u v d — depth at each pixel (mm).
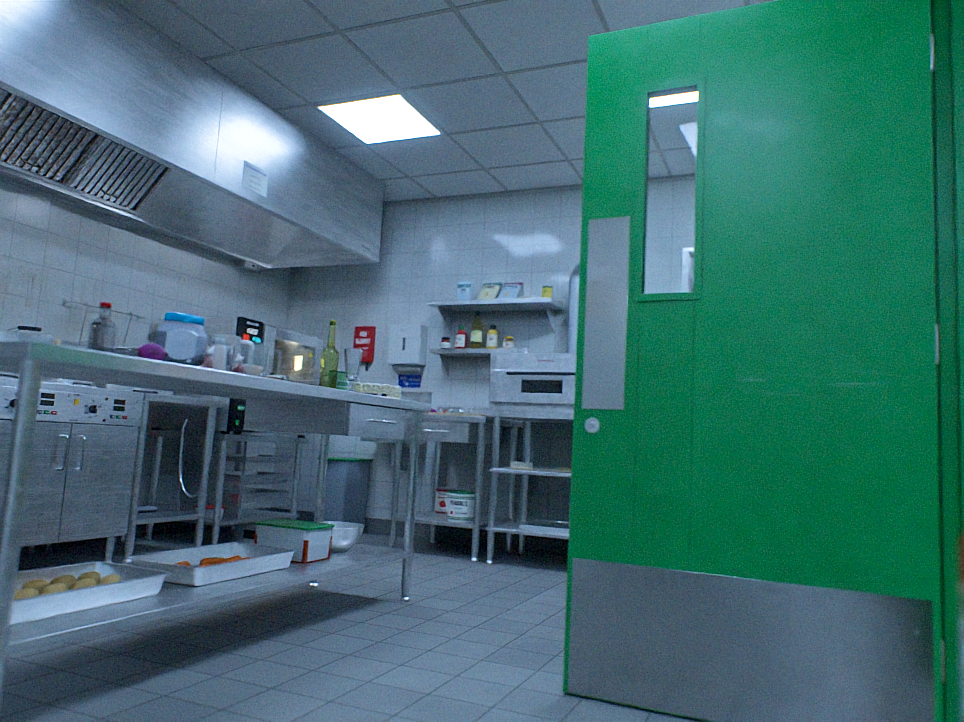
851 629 1897
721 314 2136
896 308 1948
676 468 2134
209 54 3785
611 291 2283
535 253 5425
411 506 3381
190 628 2694
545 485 5171
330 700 2038
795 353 2039
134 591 2110
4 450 3259
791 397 2029
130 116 3421
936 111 2007
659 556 2123
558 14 3269
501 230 5558
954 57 1996
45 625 1810
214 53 3772
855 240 2011
